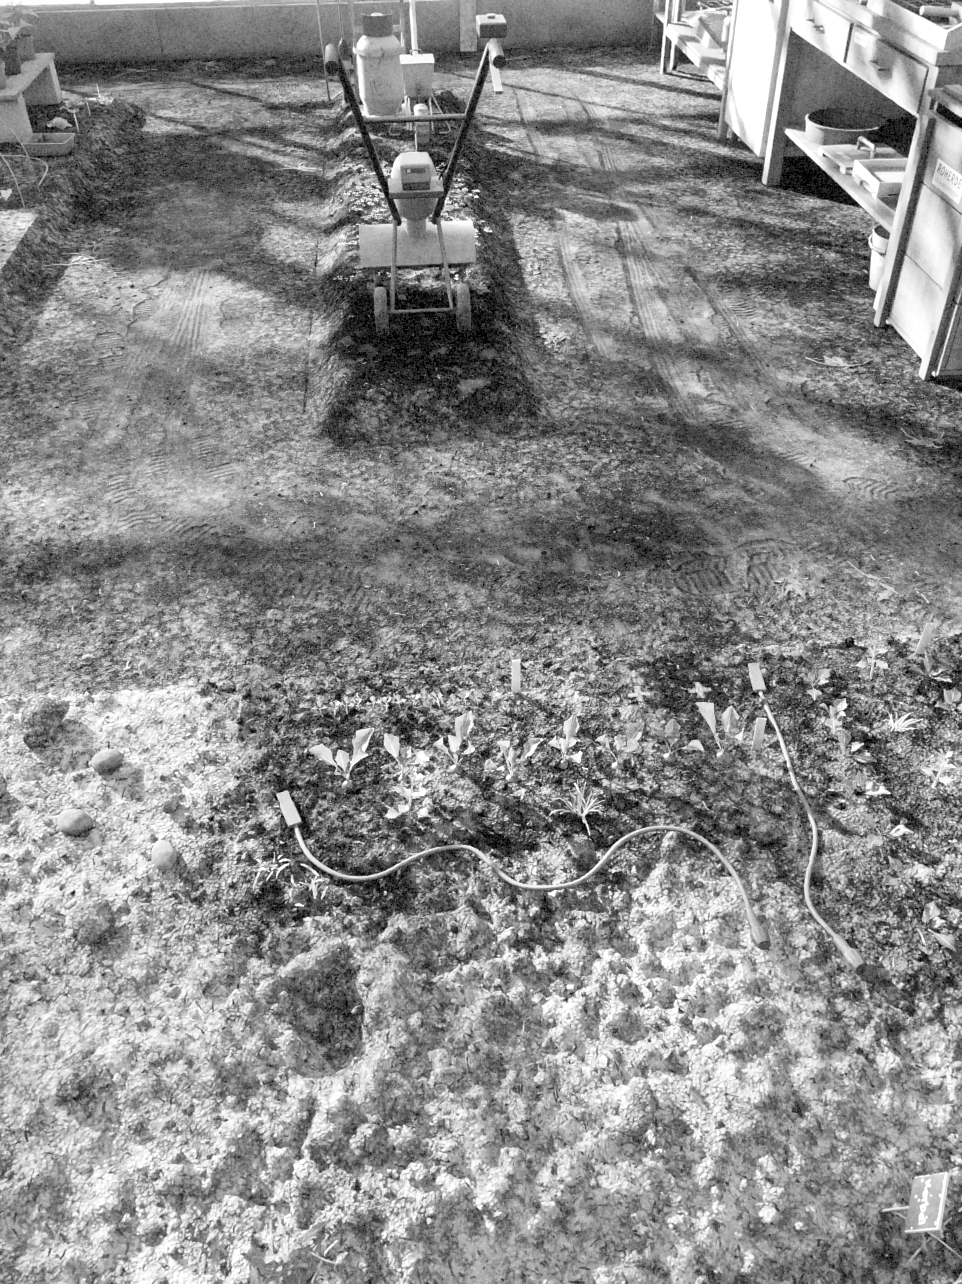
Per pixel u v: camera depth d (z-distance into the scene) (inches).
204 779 81.29
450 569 107.82
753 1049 65.01
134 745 84.57
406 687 89.18
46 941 71.25
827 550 109.51
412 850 76.11
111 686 95.13
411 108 209.31
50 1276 55.91
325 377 137.47
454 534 112.48
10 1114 62.29
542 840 76.87
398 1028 66.12
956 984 68.08
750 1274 57.03
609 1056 64.43
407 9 272.95
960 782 80.53
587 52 277.19
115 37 271.33
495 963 69.69
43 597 105.04
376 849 76.21
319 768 82.32
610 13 277.53
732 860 75.33
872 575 106.15
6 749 84.22
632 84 251.44
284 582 106.54
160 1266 56.26
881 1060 63.81
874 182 159.95
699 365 141.31
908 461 122.42
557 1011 67.48
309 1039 67.19
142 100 246.21
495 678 89.91
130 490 119.60
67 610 103.38
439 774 81.62
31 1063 64.10
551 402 134.20
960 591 104.01
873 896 72.82
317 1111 61.87
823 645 92.83
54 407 134.58
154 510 116.51
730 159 207.90
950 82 133.33
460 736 81.10
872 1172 60.44
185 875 74.86
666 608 102.59
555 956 70.02
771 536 111.46
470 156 206.06
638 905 72.40
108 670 96.73
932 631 99.57
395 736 80.37
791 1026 66.13
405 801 79.69
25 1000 67.54
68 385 139.06
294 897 73.29
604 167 205.05
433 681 89.70
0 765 83.19
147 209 190.03
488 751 83.49
